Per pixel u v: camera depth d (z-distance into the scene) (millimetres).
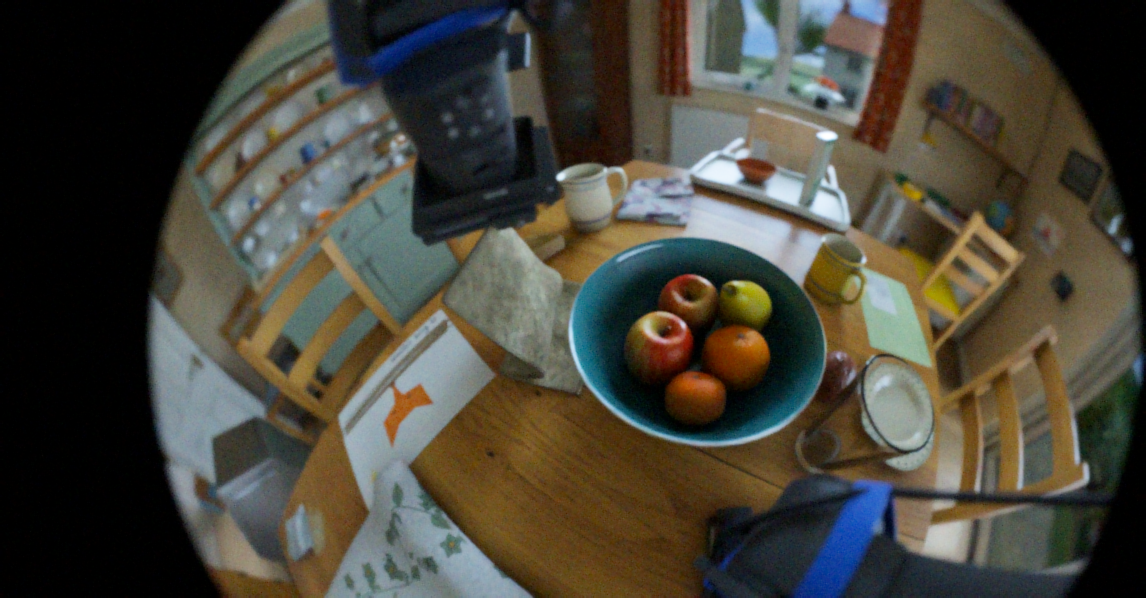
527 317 277
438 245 1384
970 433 348
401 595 147
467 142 93
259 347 207
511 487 260
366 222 888
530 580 200
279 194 429
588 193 452
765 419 238
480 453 280
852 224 1605
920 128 831
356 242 886
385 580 152
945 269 729
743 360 261
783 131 790
